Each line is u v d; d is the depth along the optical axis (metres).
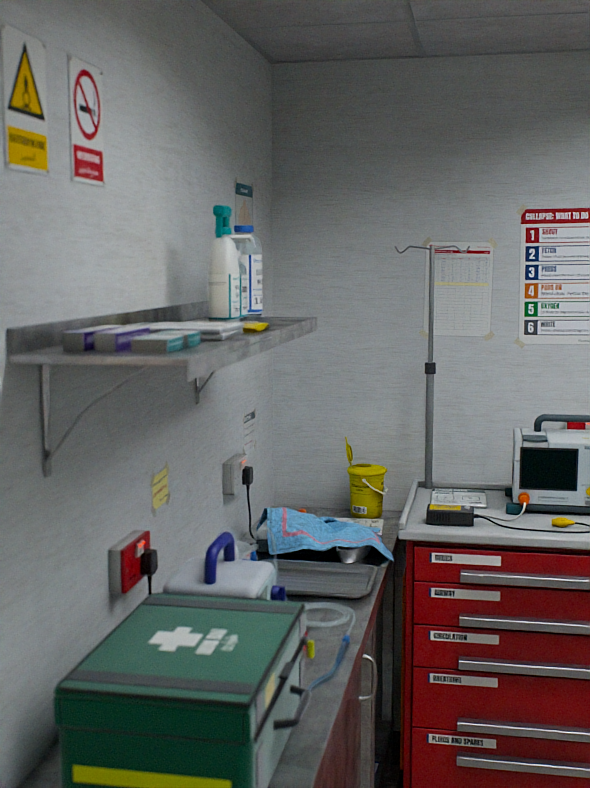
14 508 1.536
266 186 3.193
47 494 1.650
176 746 1.451
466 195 3.159
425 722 2.790
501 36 2.845
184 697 1.444
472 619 2.693
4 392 1.496
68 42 1.691
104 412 1.888
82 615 1.806
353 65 3.175
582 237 3.107
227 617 1.768
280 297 3.313
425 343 3.241
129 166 1.987
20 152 1.523
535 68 3.072
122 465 1.987
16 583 1.548
